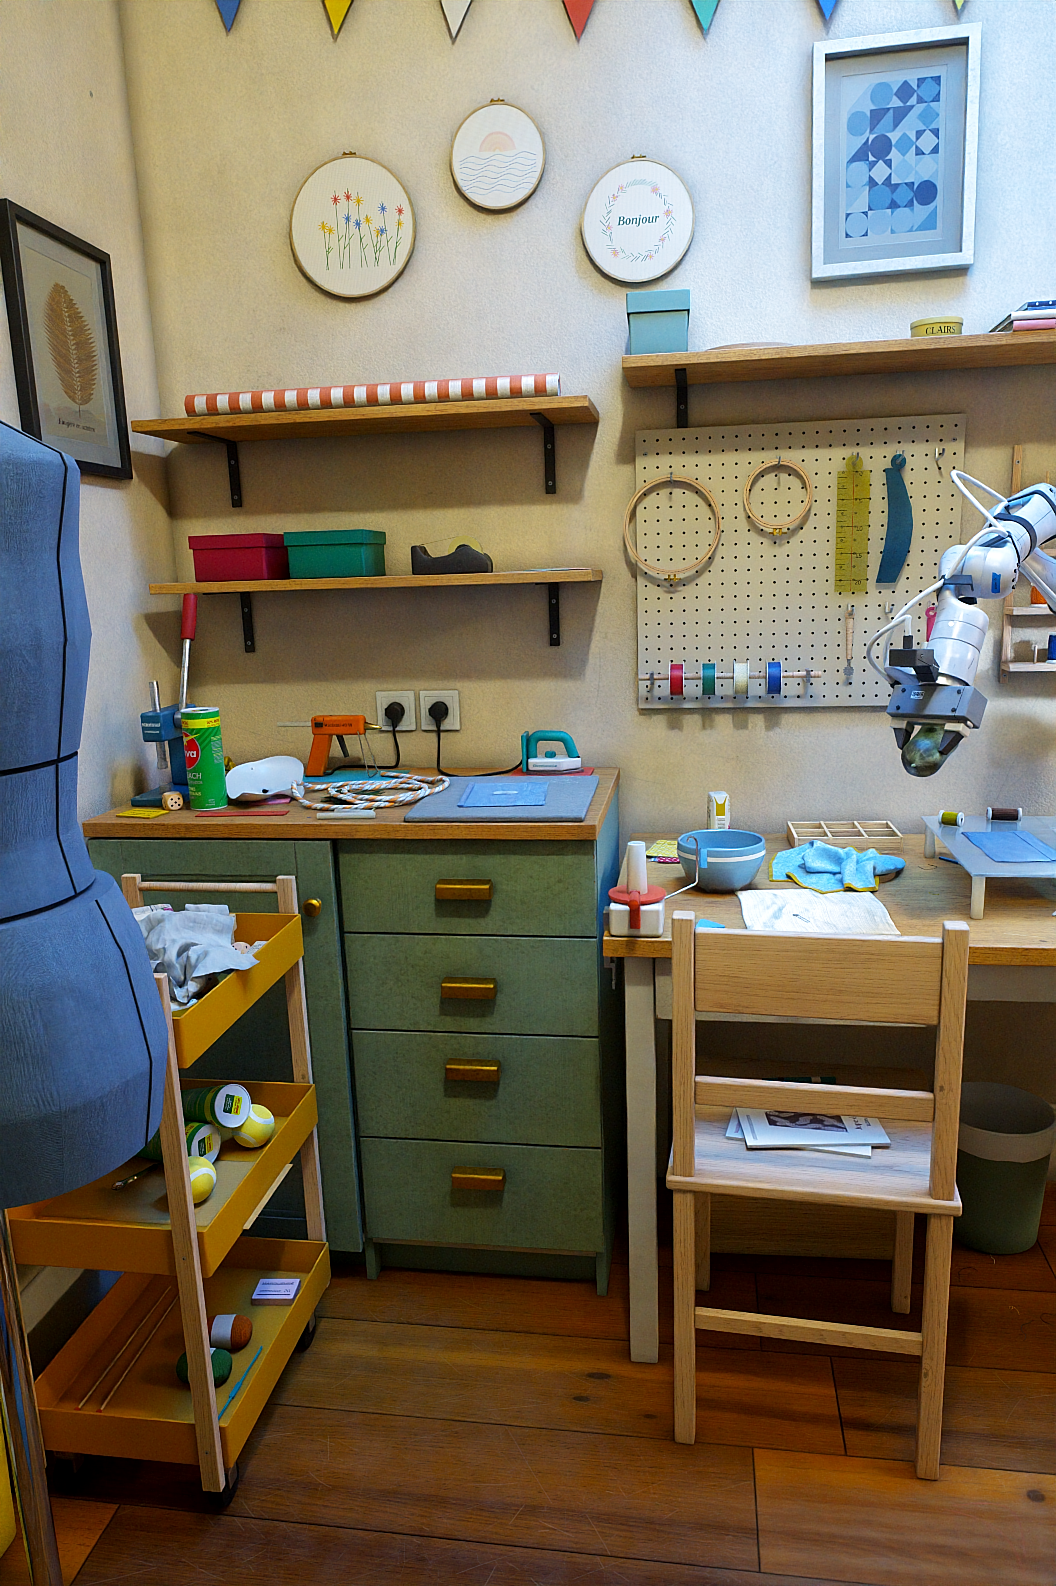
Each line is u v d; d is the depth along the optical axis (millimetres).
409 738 2260
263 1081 1905
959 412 1968
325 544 1998
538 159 1963
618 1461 1576
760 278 1968
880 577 2034
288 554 2013
